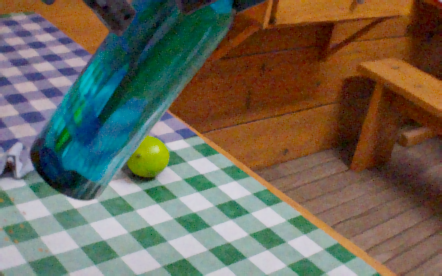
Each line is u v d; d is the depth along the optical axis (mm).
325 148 2874
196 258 876
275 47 2336
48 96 1215
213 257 884
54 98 1212
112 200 959
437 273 2186
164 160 1007
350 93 2801
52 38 1475
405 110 2613
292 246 938
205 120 2277
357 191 2603
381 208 2517
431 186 2751
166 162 1015
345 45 2423
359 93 2850
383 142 2769
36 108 1164
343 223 2377
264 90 2409
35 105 1174
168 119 1215
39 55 1377
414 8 2834
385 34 2771
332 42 2476
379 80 2543
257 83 2365
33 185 952
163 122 1204
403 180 2755
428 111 2388
